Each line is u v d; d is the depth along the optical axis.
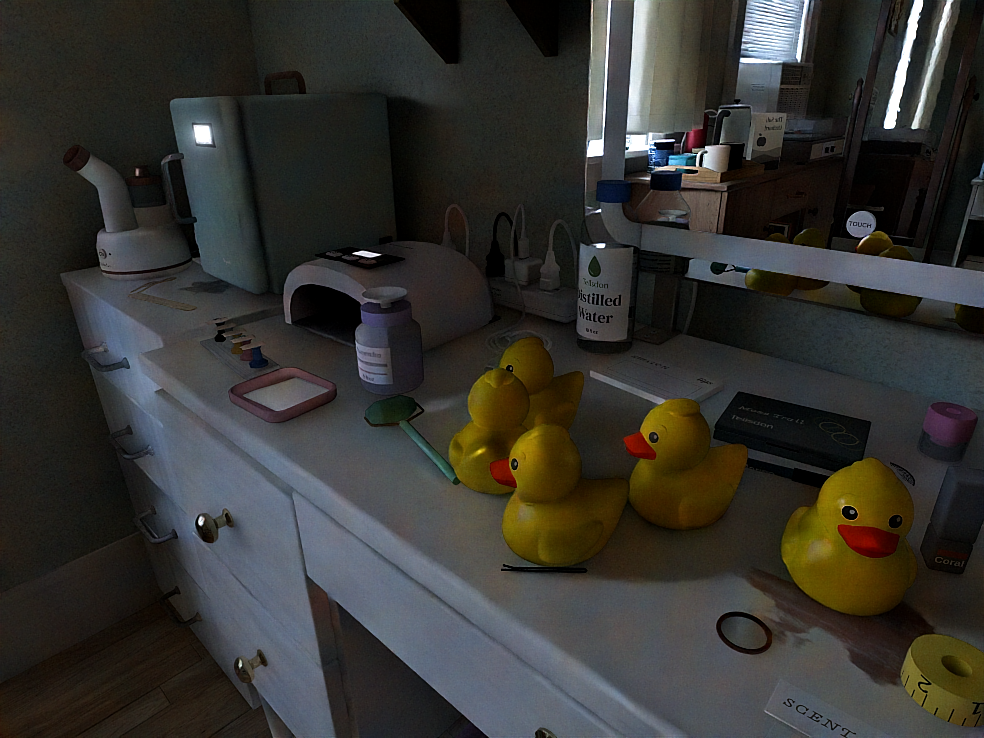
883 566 0.308
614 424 0.522
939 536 0.346
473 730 0.588
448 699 0.410
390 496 0.434
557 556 0.345
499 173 0.865
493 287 0.810
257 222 0.812
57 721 1.088
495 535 0.393
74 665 1.198
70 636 1.235
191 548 0.971
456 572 0.363
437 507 0.421
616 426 0.519
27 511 1.130
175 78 1.115
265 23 1.148
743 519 0.403
